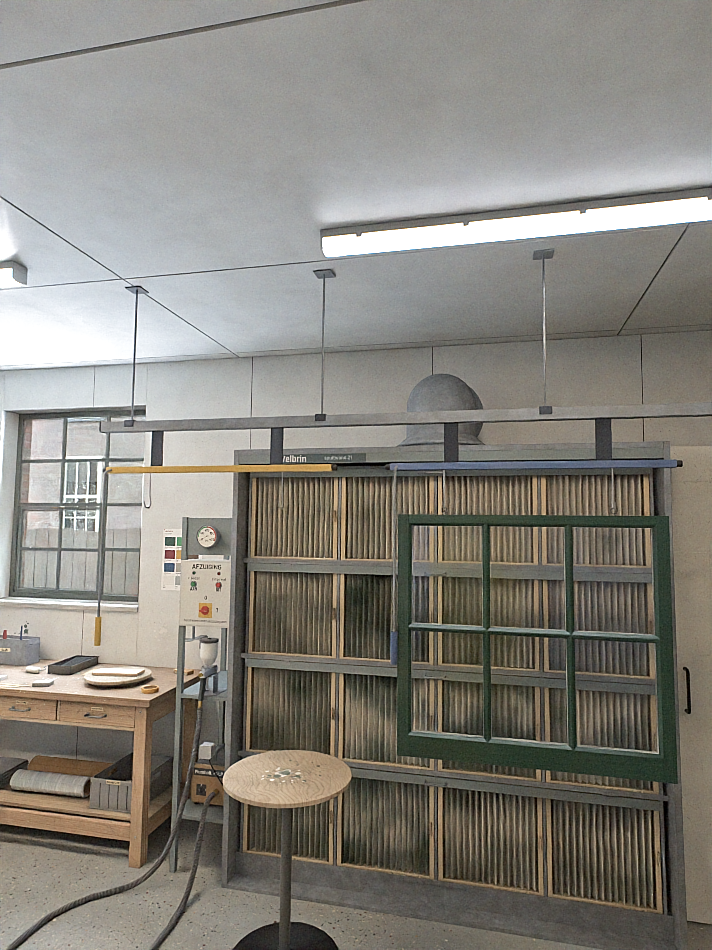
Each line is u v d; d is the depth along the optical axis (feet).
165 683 11.783
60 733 13.616
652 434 11.302
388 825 9.967
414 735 7.909
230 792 8.015
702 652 9.569
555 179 6.405
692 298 9.659
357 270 8.715
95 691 11.187
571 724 7.489
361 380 12.676
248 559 10.746
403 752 7.921
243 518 10.795
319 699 10.343
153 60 4.834
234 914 9.385
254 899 9.760
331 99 5.243
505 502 9.878
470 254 8.170
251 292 9.583
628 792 9.073
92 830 10.938
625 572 9.323
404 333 11.527
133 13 4.401
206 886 10.097
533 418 7.916
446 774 9.685
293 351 12.798
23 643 13.169
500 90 5.117
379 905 9.535
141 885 10.114
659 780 7.221
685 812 9.448
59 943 8.728
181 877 10.347
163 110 5.410
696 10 4.331
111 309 10.428
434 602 9.964
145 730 10.779
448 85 5.064
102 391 14.086
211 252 8.195
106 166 6.264
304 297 9.766
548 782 9.358
